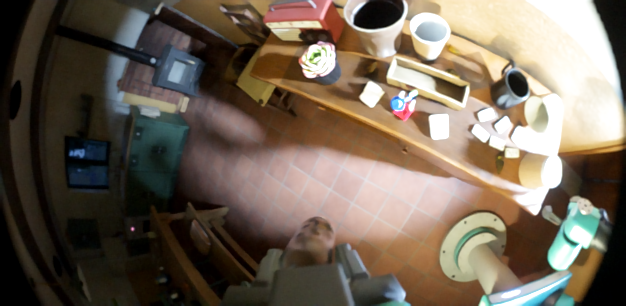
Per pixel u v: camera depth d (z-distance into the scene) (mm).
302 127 1556
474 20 311
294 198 1522
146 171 2068
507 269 402
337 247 132
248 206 1750
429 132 431
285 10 506
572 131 211
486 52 351
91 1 710
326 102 575
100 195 1767
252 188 1744
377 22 490
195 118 2383
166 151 2253
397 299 65
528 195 263
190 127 2440
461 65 393
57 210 909
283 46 684
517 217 702
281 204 1575
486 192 868
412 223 1090
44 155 696
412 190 1122
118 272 1713
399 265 1078
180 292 1066
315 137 1492
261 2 789
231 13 857
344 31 570
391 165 1208
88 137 1440
